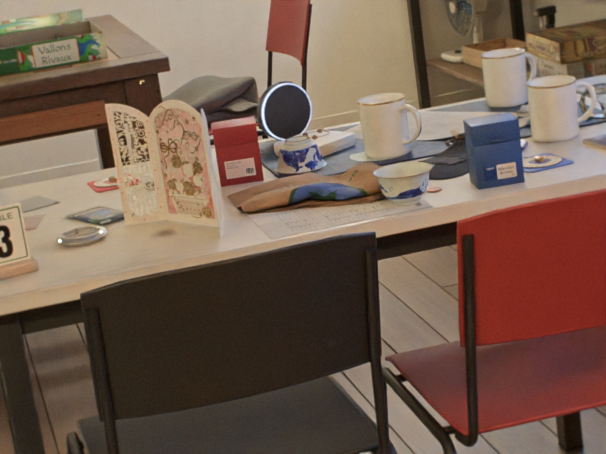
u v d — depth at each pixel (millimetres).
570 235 2083
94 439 2397
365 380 3726
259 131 4533
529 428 3330
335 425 2327
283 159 2661
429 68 6409
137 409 2065
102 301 1980
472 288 2099
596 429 3278
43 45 4075
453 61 6153
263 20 6188
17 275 2283
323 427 2329
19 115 3954
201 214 2413
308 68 6279
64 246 2406
